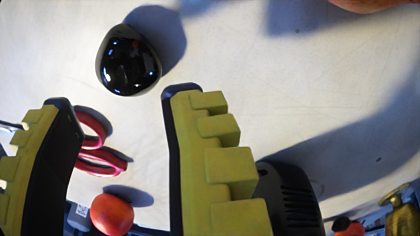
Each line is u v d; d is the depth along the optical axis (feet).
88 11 0.300
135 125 0.482
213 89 0.407
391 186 0.707
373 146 0.504
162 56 0.364
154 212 0.838
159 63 0.325
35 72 0.383
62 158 0.190
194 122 0.188
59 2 0.278
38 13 0.285
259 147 0.512
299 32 0.319
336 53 0.335
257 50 0.348
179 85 0.223
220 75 0.386
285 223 0.378
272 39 0.333
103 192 0.761
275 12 0.300
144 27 0.327
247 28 0.323
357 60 0.337
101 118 0.474
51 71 0.383
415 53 0.293
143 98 0.428
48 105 0.197
